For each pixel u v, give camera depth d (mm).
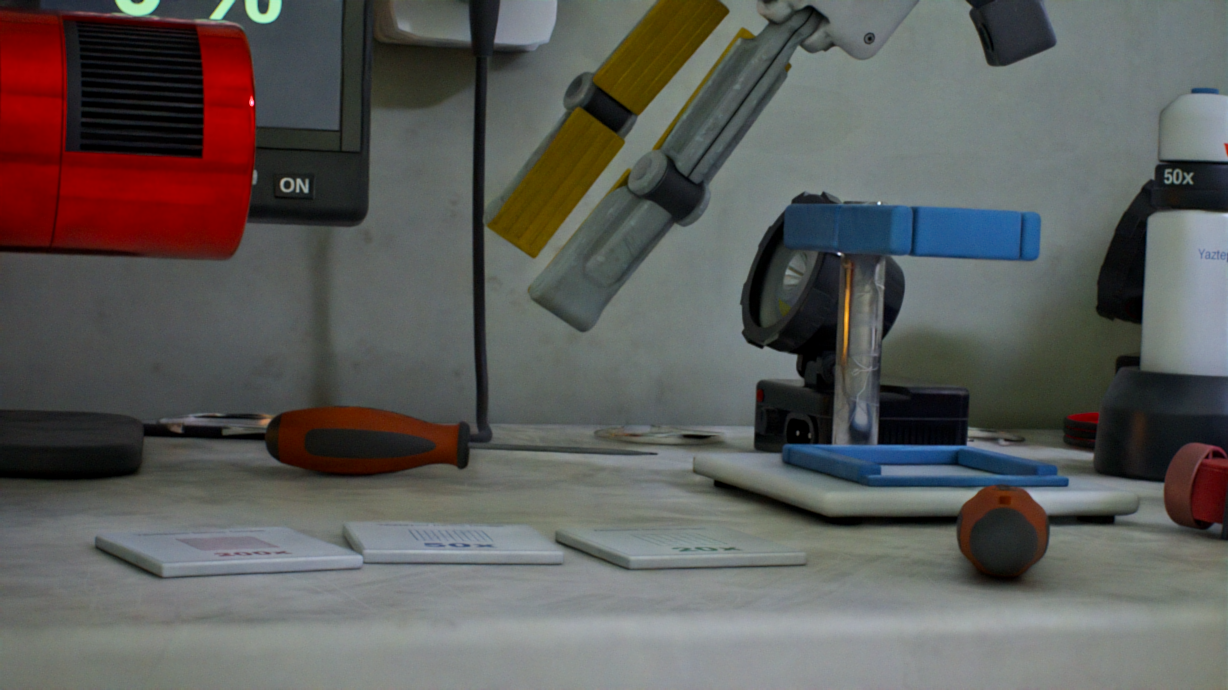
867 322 873
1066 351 1210
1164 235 972
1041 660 610
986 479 796
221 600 567
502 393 1100
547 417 1108
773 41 785
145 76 698
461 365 1092
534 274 1102
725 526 752
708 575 643
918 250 794
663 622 573
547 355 1107
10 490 764
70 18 706
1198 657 627
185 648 529
